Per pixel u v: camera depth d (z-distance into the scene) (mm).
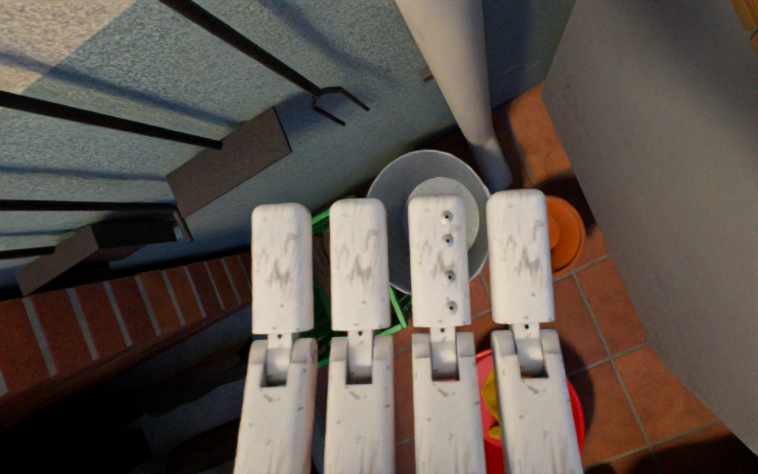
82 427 1152
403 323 1000
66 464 1274
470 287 1130
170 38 320
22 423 1305
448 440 94
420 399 99
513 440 94
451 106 619
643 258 711
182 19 308
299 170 788
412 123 860
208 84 398
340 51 459
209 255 1098
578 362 1078
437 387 99
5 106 272
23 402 736
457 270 105
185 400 1250
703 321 559
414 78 636
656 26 366
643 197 583
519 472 91
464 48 382
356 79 543
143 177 511
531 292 103
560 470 90
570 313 1077
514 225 105
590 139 719
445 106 861
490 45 661
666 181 485
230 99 442
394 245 1062
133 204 500
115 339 722
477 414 97
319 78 492
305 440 100
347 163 907
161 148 467
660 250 608
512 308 103
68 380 756
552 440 93
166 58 338
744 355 478
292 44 404
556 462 91
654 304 768
